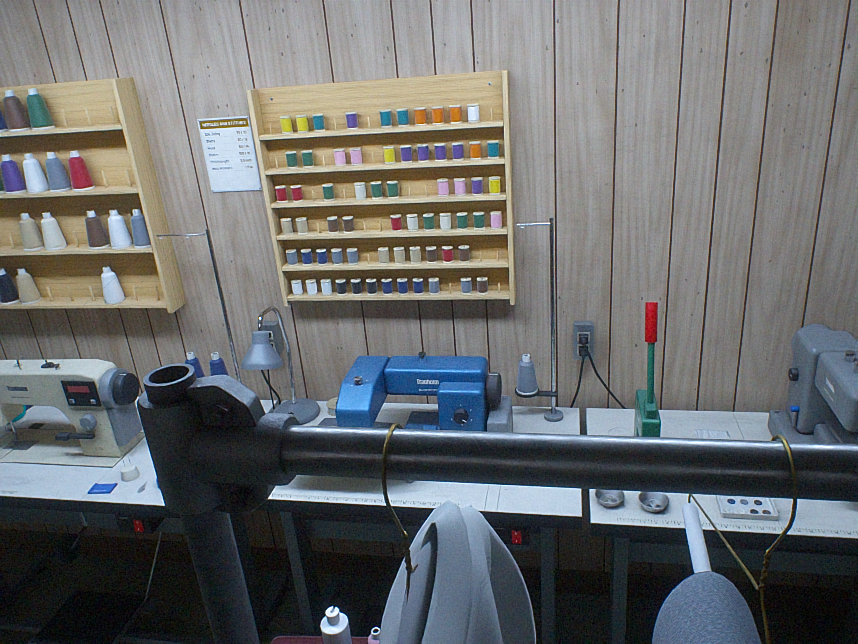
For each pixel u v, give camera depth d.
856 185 1.691
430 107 1.795
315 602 2.217
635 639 2.168
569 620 2.258
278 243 1.995
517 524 1.633
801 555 1.824
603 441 0.331
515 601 0.720
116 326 2.281
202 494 0.376
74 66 1.945
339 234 1.940
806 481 0.307
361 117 1.839
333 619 1.491
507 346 2.043
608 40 1.665
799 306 1.835
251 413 0.359
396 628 0.452
